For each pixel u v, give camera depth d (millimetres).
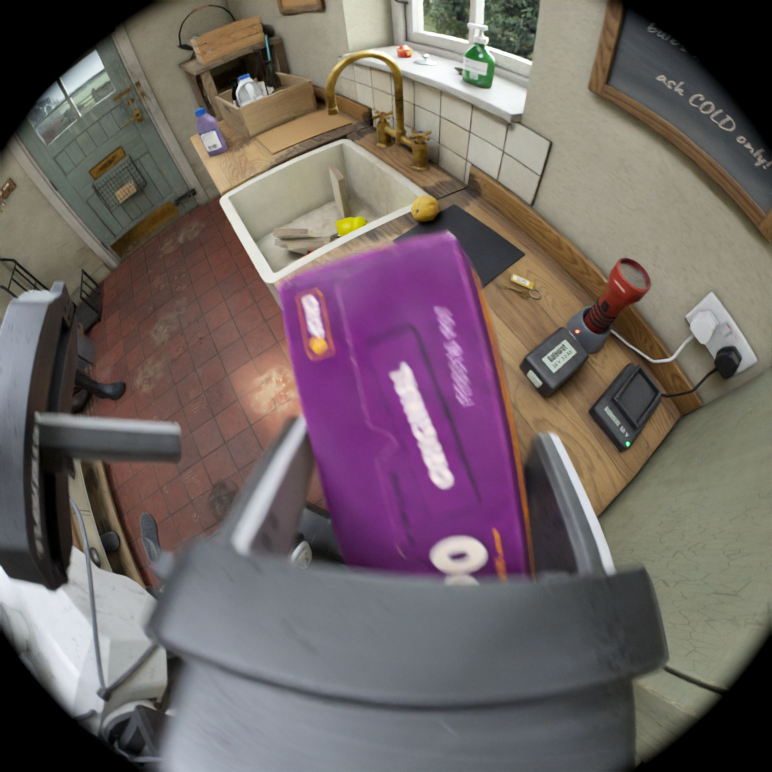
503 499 94
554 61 316
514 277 641
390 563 102
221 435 1513
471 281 97
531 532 97
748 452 227
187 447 1498
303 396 106
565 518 76
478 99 497
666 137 255
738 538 155
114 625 207
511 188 641
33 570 53
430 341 98
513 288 633
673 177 302
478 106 514
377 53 492
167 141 1527
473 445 96
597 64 251
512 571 94
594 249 555
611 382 559
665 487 370
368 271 101
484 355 95
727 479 237
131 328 1795
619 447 502
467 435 96
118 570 1188
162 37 804
